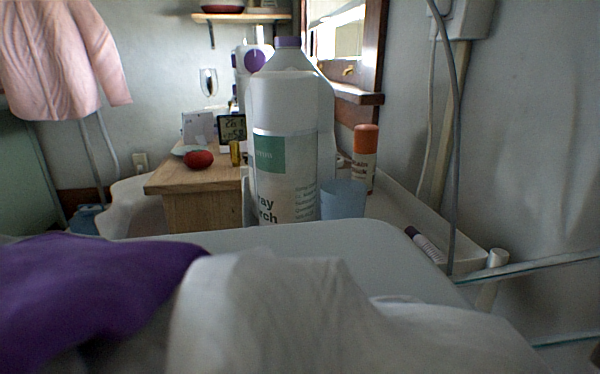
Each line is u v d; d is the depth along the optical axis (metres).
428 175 0.542
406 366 0.076
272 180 0.301
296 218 0.317
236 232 0.198
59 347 0.062
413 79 0.566
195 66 1.788
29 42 1.337
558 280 0.322
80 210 1.701
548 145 0.321
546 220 0.330
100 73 1.469
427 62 0.519
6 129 1.568
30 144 1.733
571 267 0.307
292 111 0.273
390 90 0.657
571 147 0.298
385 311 0.121
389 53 0.649
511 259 0.379
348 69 0.972
